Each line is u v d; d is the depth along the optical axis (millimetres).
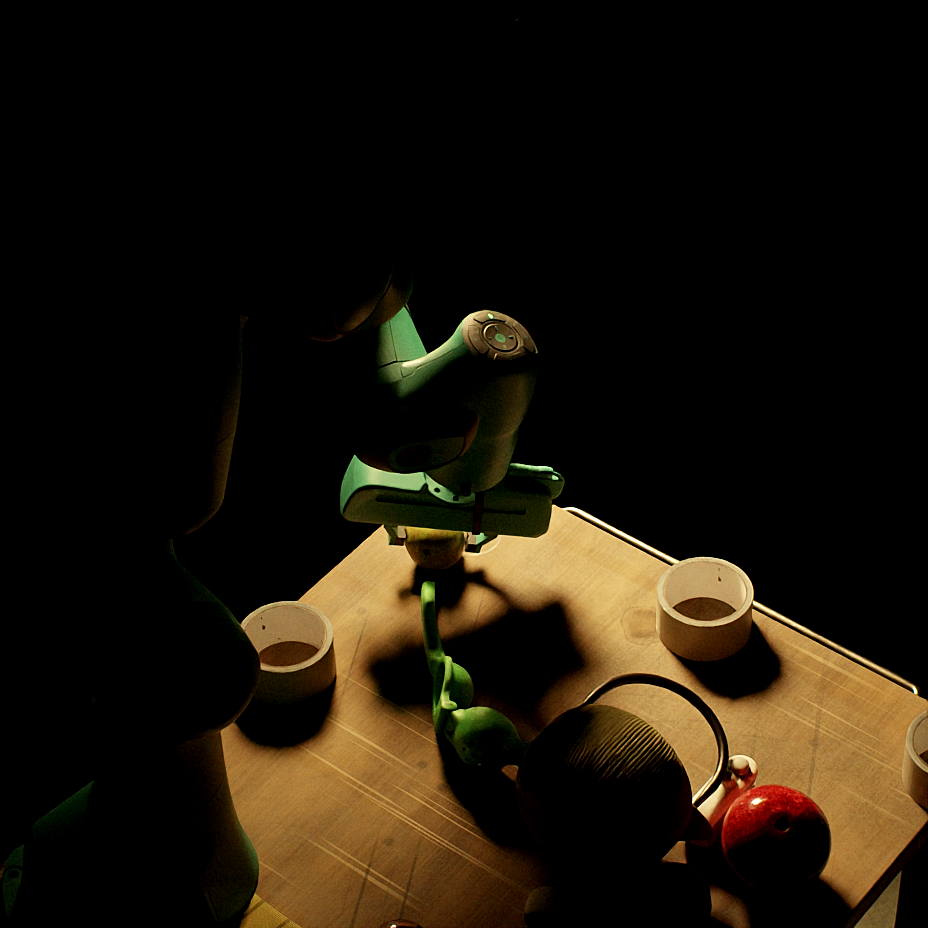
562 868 2361
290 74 4673
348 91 4631
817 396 4031
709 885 2342
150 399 1970
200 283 1983
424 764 2452
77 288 4275
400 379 2352
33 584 2137
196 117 4405
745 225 4328
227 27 4783
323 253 1958
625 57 4498
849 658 2593
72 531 2070
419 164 4475
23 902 2340
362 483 2504
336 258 1958
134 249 2004
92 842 2269
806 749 2448
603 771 2251
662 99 4499
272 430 4019
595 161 4464
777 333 4135
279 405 4058
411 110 4584
